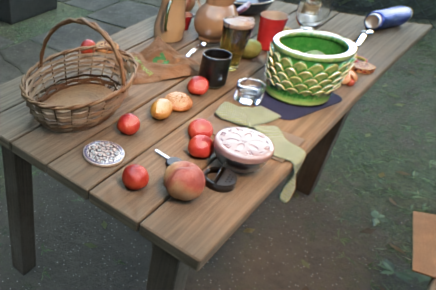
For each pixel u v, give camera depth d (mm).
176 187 872
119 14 3999
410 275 1633
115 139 1096
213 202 901
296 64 1120
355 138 2319
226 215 870
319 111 1169
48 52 3373
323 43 1219
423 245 1182
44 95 1249
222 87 1294
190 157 1026
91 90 1292
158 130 1123
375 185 2023
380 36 1542
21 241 1553
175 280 1018
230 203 898
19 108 1240
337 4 3866
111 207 905
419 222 1258
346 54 1093
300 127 1111
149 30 1682
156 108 1135
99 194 931
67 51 1291
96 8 4165
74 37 3602
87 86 1313
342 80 1163
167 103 1136
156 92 1286
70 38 3588
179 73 1352
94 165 1013
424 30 1558
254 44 1400
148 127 1136
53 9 4197
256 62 1420
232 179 928
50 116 1060
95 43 1602
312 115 1154
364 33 1533
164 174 912
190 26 1697
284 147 1032
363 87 1263
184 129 1122
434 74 2828
